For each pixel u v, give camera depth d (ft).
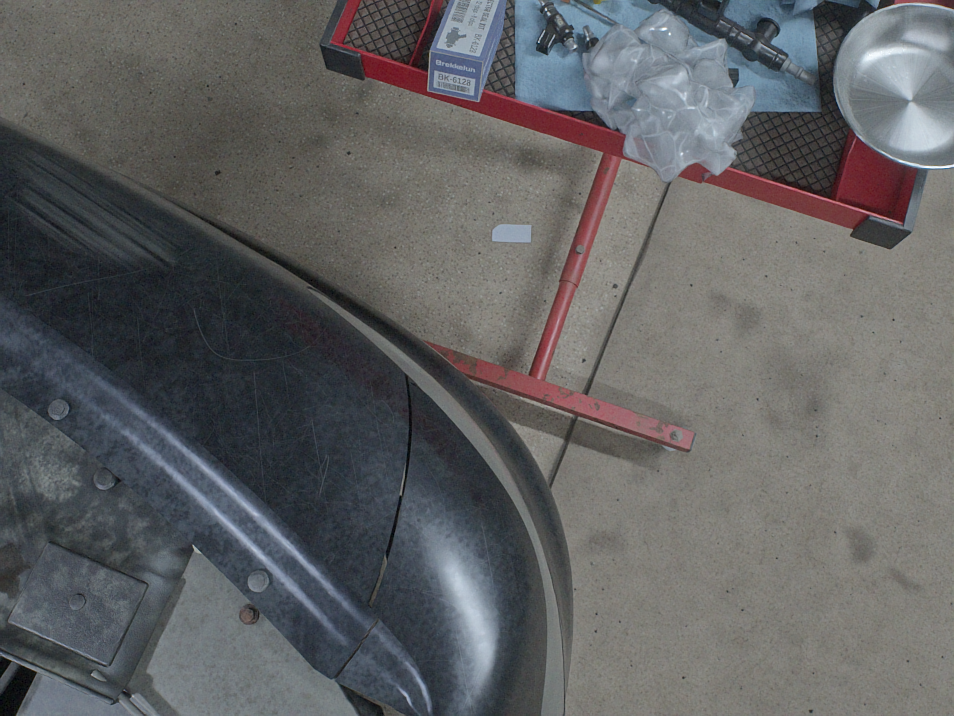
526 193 5.741
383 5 2.928
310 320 2.947
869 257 5.653
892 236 2.703
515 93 2.859
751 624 5.170
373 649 2.657
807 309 5.579
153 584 2.763
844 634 5.159
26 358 2.848
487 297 5.590
